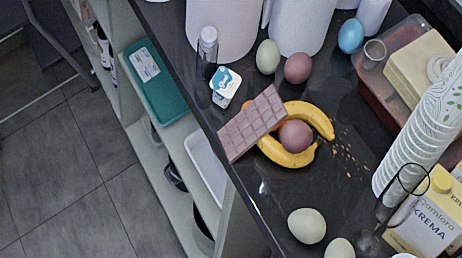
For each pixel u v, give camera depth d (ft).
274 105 3.386
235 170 3.523
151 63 5.631
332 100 3.648
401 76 3.300
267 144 3.417
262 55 3.656
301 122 3.269
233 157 3.510
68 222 6.882
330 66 3.759
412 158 2.911
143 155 6.687
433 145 2.763
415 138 2.822
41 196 7.080
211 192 4.792
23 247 6.817
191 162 5.126
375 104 3.506
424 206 2.784
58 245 6.771
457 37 3.714
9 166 7.324
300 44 3.691
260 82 3.774
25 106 7.080
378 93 3.411
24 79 7.895
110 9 5.273
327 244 3.252
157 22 4.101
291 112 3.533
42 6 7.331
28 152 7.379
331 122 3.581
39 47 7.046
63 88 7.747
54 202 7.022
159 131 5.306
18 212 7.025
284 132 3.284
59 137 7.418
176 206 6.358
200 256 6.076
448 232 2.741
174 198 6.402
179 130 5.284
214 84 3.596
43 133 7.475
